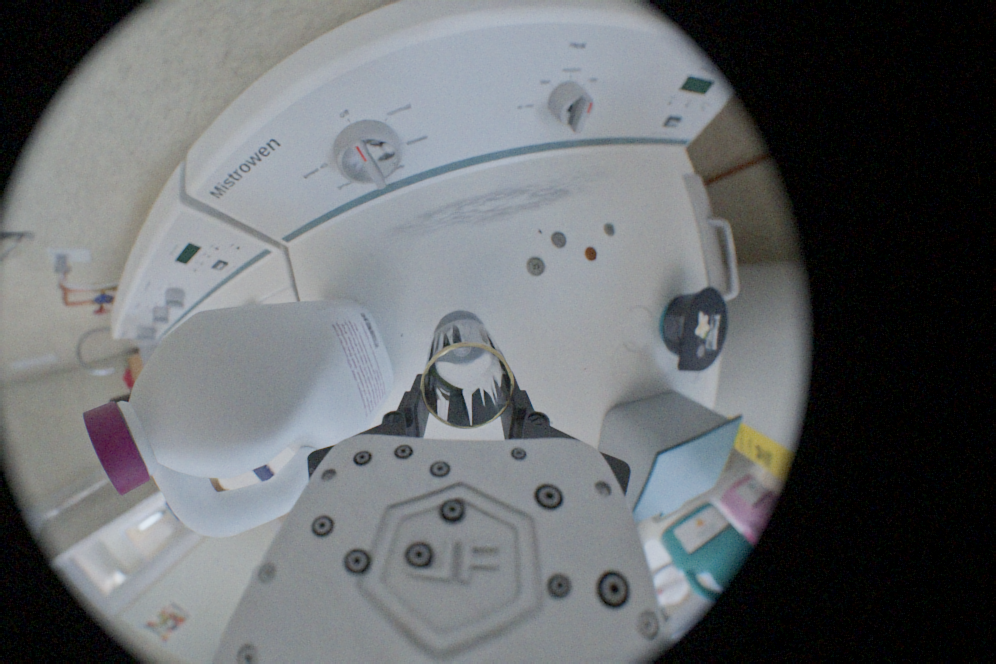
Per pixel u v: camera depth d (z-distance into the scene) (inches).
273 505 4.10
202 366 3.06
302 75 3.52
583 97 3.34
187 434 2.63
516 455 2.16
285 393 4.46
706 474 3.15
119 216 8.56
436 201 9.28
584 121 4.09
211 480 92.68
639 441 5.59
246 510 3.45
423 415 4.94
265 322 4.63
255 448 3.52
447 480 2.07
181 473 2.58
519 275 8.90
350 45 3.02
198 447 2.72
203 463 2.78
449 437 11.09
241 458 3.27
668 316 6.05
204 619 25.74
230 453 3.08
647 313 7.10
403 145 6.74
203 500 2.72
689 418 4.53
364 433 4.12
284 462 14.19
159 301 11.67
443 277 9.85
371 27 2.74
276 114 4.29
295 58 3.43
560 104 4.06
